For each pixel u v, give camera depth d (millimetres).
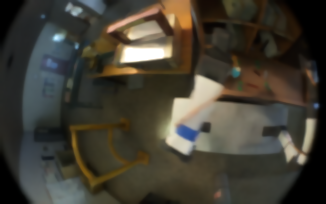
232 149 492
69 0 1869
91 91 2692
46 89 3754
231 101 1129
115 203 1635
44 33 2639
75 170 2088
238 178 855
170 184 1346
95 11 3185
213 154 1145
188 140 219
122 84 1925
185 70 662
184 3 709
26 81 2348
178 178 1309
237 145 480
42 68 3323
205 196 1023
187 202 1127
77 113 3153
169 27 480
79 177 2111
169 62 613
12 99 901
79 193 1423
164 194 1353
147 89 1756
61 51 4221
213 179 1053
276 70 352
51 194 729
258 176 663
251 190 632
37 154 1703
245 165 860
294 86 233
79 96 3166
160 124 1576
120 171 1089
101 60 1065
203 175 1143
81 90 3117
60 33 5760
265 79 413
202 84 216
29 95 2642
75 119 3244
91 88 2713
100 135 2285
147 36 630
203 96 214
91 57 1027
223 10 291
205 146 586
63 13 2519
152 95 1698
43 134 2795
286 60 222
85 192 1607
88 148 2603
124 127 1870
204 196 1031
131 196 1676
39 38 2447
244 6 170
